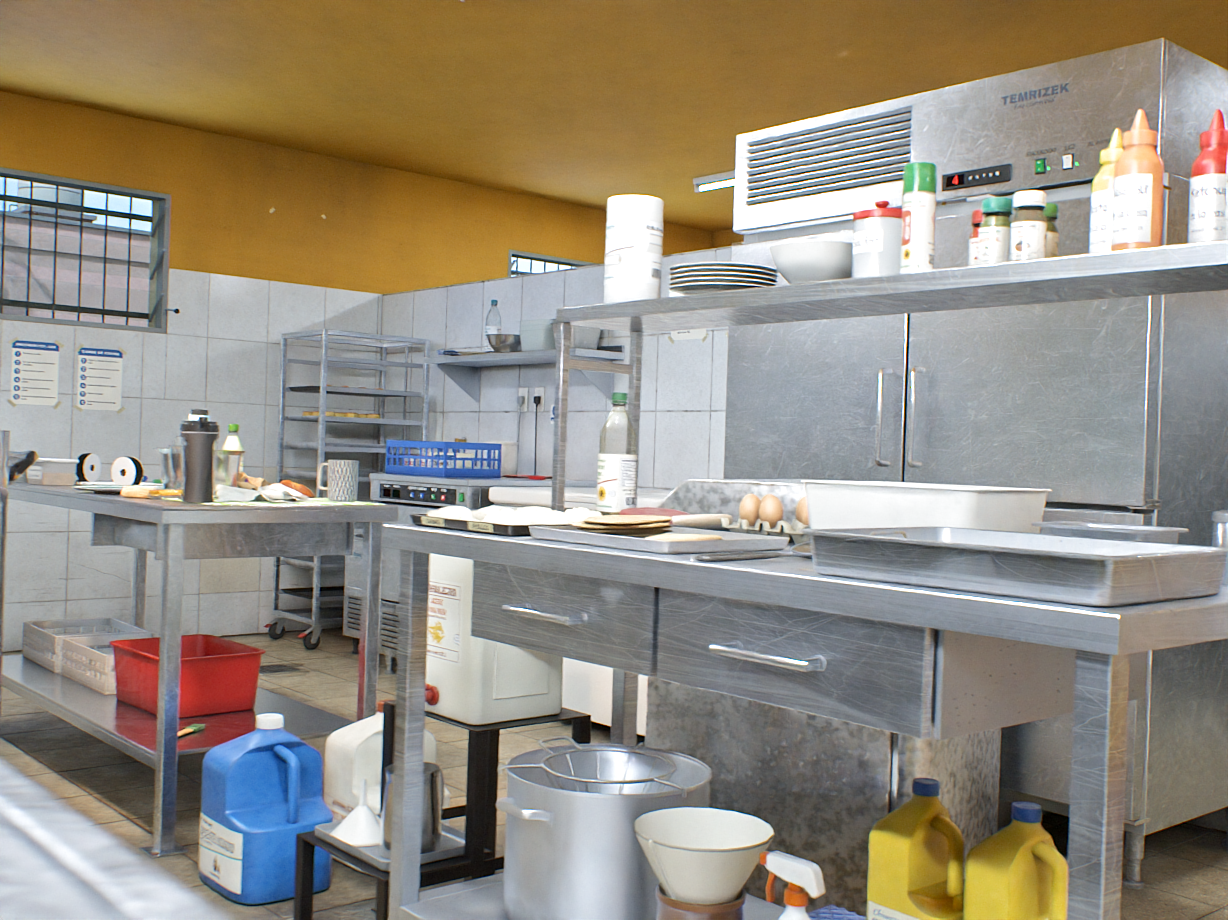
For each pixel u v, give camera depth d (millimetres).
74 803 3553
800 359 3830
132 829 3336
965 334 3397
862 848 2631
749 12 4523
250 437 6732
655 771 2440
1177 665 3146
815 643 1585
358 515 3445
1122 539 1696
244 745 2916
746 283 2287
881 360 3603
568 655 1950
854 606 1505
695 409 5305
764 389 3936
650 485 5502
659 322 2483
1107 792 1293
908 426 3468
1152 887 3148
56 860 451
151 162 6359
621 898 2111
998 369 3320
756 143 3996
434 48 5052
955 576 1436
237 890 2817
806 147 3841
